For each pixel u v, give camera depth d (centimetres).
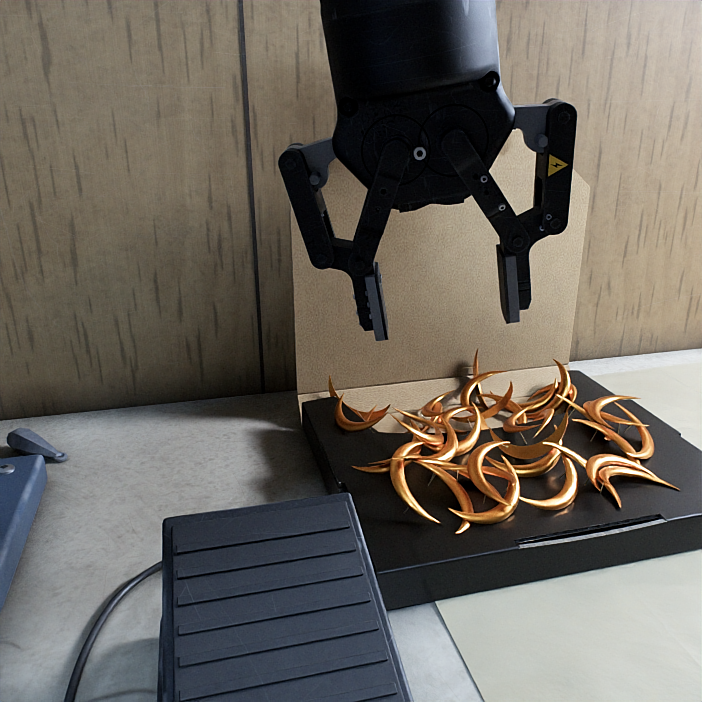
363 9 25.8
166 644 23.7
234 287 55.0
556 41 54.2
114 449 49.3
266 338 57.3
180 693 21.9
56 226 50.1
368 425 45.4
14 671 30.3
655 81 57.5
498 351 56.3
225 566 26.0
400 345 53.7
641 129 58.8
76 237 50.7
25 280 50.9
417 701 28.7
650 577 35.8
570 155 29.8
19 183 48.5
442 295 53.0
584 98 56.5
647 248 63.3
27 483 41.1
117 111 48.3
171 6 46.8
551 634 32.2
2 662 30.8
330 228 33.9
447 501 38.1
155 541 39.1
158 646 31.7
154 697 29.0
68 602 34.4
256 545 27.1
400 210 31.5
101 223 50.8
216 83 49.3
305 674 22.6
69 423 53.3
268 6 48.3
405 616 33.4
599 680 29.6
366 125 29.8
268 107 50.7
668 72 57.5
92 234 50.9
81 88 47.3
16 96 46.5
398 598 33.4
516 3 52.4
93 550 38.4
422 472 41.0
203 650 23.3
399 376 54.7
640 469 40.7
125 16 46.4
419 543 34.6
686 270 65.2
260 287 55.6
